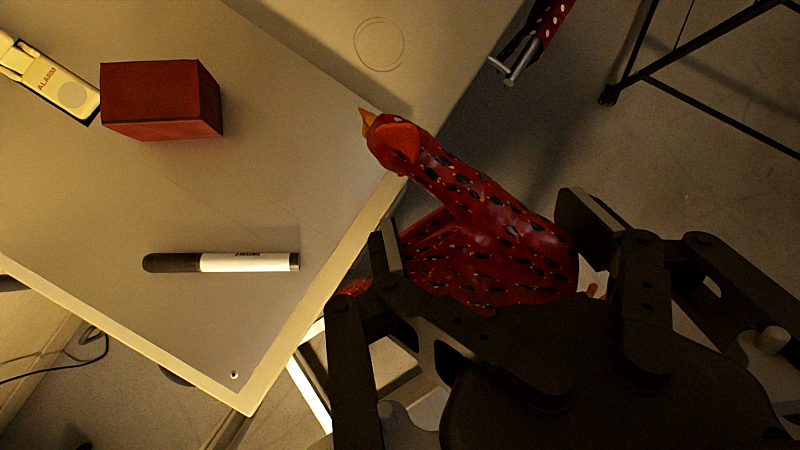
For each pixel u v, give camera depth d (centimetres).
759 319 10.5
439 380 12.4
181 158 33.7
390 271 13.5
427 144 15.2
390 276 13.1
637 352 9.0
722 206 141.3
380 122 15.0
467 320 10.6
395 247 14.5
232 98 34.3
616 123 137.7
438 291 16.8
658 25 140.6
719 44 143.1
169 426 118.4
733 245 141.3
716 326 12.0
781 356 10.0
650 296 10.6
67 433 115.2
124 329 34.3
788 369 9.7
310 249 34.7
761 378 9.6
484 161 131.9
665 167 139.3
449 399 9.7
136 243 33.1
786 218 144.1
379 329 12.9
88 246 32.6
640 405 8.8
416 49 37.9
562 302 11.6
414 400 34.0
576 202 15.7
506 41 134.0
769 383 9.5
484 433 8.7
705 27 142.7
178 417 118.7
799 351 9.5
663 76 140.2
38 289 33.6
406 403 34.3
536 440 8.4
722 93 142.7
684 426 8.3
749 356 10.1
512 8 39.1
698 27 142.4
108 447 116.3
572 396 9.1
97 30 33.2
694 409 8.6
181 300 33.3
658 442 8.1
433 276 16.5
